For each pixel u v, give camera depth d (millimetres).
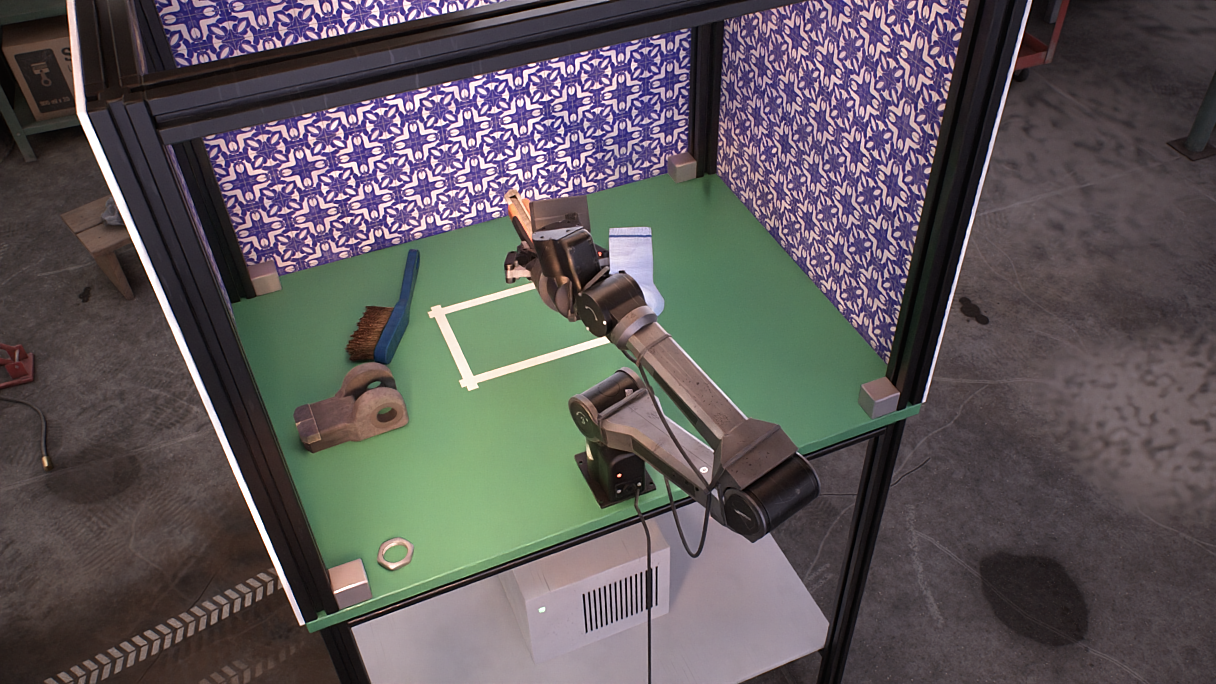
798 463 1044
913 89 1239
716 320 1559
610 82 1680
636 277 1634
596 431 1233
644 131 1770
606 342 1530
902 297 1393
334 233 1654
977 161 1149
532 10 835
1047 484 2444
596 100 1691
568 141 1720
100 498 2488
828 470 2491
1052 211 3219
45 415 2694
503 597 1991
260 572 2321
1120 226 3155
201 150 1438
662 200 1787
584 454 1367
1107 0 4246
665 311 1577
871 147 1358
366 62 794
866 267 1457
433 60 825
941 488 2443
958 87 1101
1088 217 3192
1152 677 2085
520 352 1519
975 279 2993
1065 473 2467
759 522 1016
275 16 1402
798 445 1375
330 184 1596
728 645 1904
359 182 1613
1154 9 4176
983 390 2671
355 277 1656
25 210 3365
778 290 1606
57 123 3532
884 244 1396
